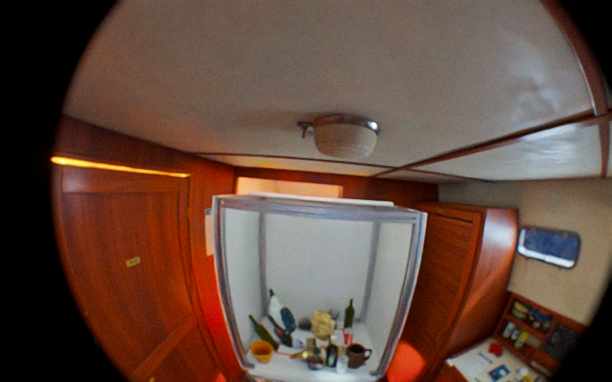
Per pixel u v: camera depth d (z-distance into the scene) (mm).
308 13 83
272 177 1238
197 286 679
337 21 91
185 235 651
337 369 660
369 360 769
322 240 1212
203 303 706
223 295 578
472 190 1004
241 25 85
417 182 1321
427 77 141
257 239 1109
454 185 1165
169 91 151
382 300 944
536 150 216
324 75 164
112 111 122
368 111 244
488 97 138
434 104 191
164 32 56
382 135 347
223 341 787
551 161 231
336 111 255
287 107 247
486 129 217
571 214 277
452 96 162
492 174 584
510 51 64
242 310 768
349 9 78
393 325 660
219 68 135
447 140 312
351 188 1286
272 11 77
